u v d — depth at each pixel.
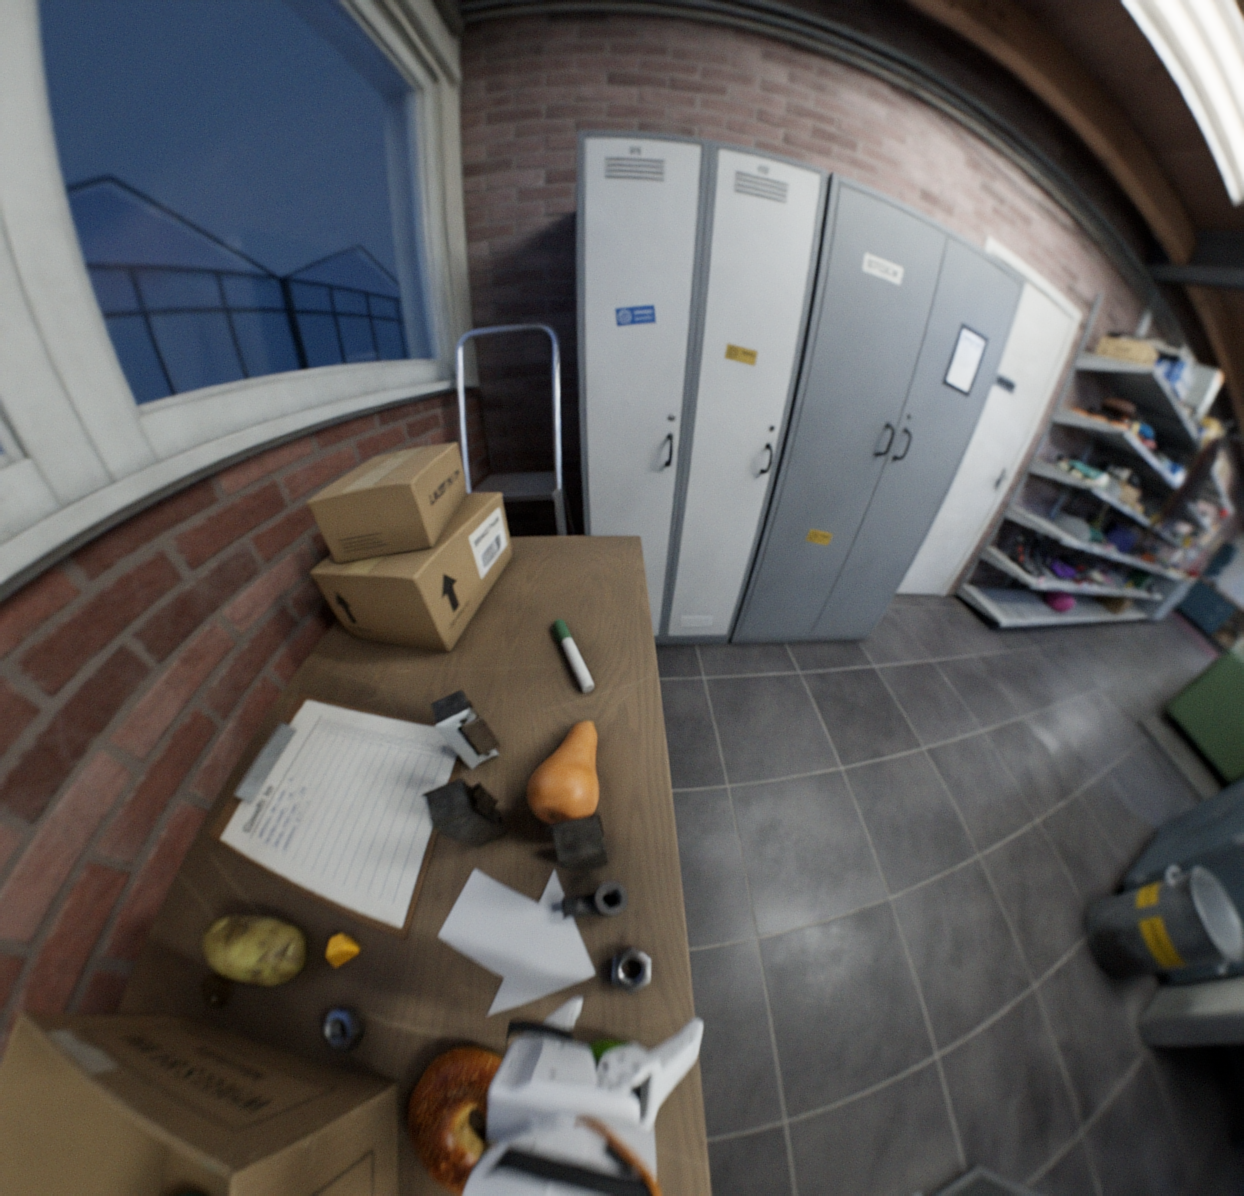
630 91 0.436
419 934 0.183
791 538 1.194
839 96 0.374
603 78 0.399
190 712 0.227
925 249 0.495
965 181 0.465
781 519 1.140
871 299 0.627
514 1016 0.149
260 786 0.238
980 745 1.070
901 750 1.105
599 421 0.901
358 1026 0.112
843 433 0.917
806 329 0.726
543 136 0.533
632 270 0.623
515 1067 0.072
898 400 0.822
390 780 0.283
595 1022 0.151
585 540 0.698
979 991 0.407
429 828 0.254
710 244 0.579
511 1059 0.076
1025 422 1.122
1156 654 1.471
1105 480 0.841
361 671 0.396
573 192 0.683
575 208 0.723
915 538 1.192
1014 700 1.245
